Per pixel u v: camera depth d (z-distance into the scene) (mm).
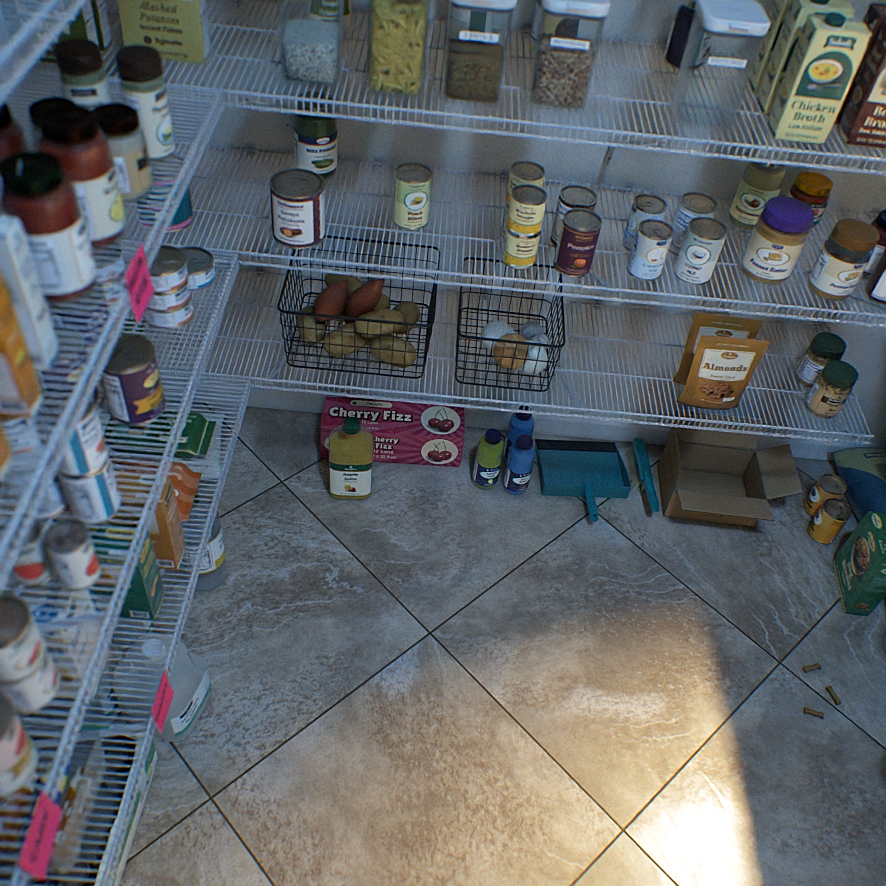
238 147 1993
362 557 2269
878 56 1455
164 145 1299
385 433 2409
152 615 1520
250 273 2265
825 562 2391
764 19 1421
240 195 2100
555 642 2147
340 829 1803
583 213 1729
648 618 2218
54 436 932
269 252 1733
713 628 2215
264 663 2042
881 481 2451
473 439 2591
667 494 2429
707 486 2539
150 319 1542
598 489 2453
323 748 1916
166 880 1710
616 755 1964
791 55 1521
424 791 1872
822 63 1437
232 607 2135
